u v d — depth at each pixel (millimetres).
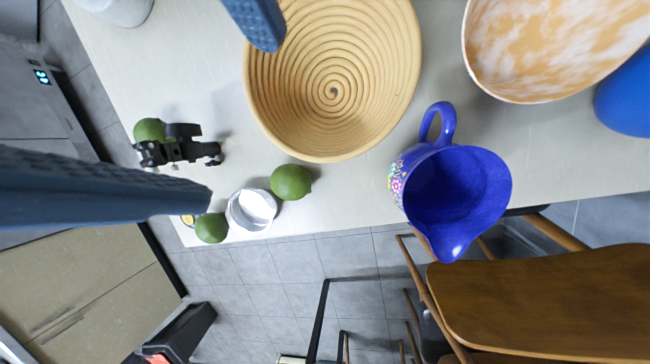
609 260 333
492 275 381
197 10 262
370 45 205
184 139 265
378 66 215
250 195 348
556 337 270
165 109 329
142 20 279
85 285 1134
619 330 257
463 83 224
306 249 1276
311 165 304
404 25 158
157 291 1513
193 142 266
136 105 340
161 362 1328
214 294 1697
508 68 206
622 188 221
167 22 276
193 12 264
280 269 1395
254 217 364
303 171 270
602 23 158
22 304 911
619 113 167
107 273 1242
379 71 216
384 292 1255
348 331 1466
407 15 150
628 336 250
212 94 300
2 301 861
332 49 231
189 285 1741
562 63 178
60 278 1044
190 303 1846
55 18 1110
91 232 1204
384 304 1291
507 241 929
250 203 355
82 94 1263
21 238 927
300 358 1744
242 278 1529
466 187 213
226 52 273
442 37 213
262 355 1877
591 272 330
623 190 222
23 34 1123
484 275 385
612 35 153
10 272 896
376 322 1366
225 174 347
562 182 234
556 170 231
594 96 191
